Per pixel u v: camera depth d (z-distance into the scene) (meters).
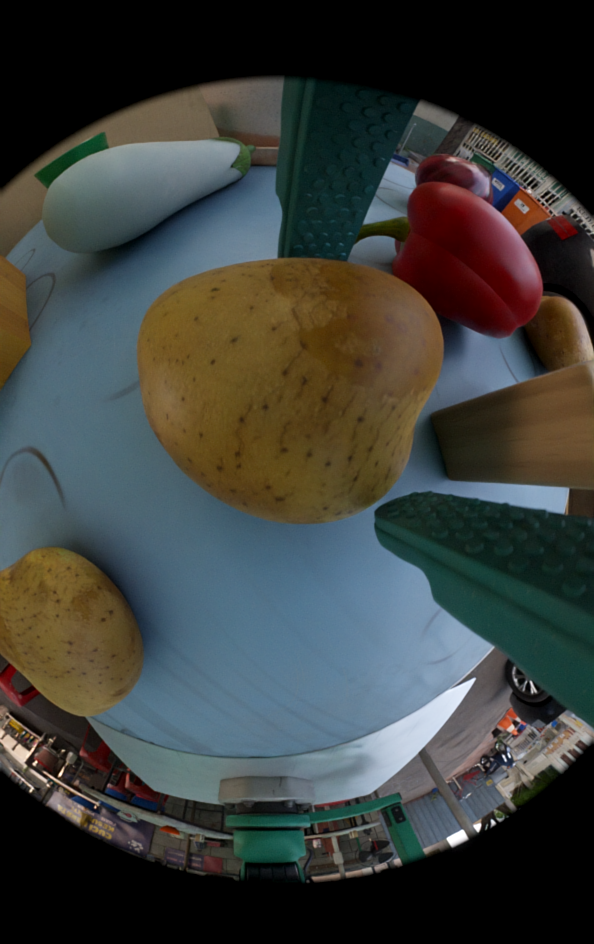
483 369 0.098
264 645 0.093
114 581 0.087
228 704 0.094
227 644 0.092
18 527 0.081
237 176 0.068
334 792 0.176
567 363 0.069
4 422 0.077
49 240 0.066
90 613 0.054
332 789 0.174
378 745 0.168
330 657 0.096
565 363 0.071
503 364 0.099
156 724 0.091
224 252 0.085
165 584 0.089
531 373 0.102
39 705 0.723
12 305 0.055
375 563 0.096
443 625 0.101
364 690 0.099
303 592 0.094
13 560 0.080
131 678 0.059
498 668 1.024
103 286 0.080
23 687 0.706
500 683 1.059
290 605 0.094
